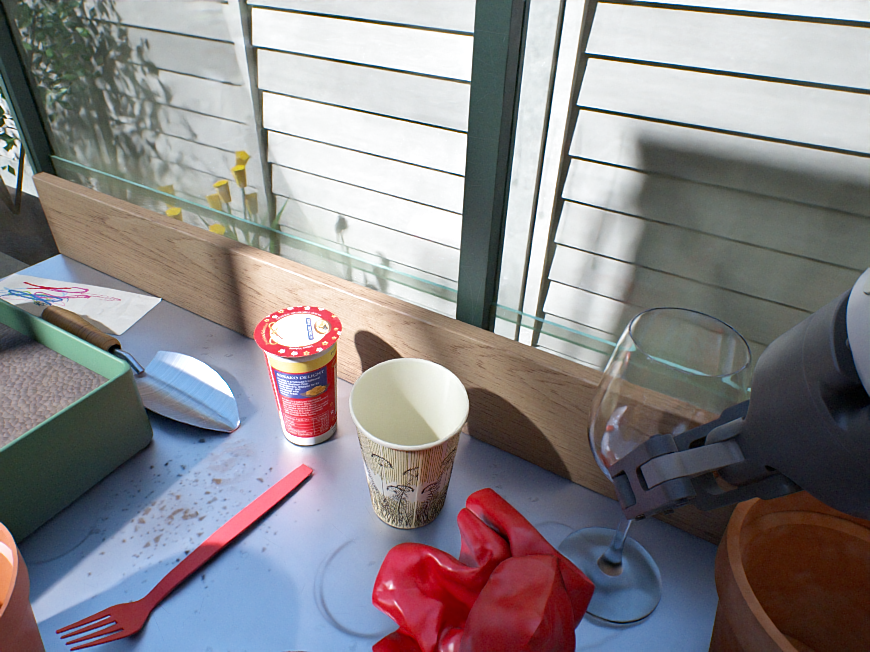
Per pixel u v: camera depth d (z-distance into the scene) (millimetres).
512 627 292
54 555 435
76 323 630
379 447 396
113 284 741
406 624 358
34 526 446
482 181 438
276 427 546
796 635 389
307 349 464
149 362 618
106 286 737
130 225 672
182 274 665
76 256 779
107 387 465
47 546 441
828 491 199
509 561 345
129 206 672
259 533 454
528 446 509
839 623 369
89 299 711
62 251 794
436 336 502
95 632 372
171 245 648
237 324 656
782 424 204
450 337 494
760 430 215
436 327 497
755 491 242
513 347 474
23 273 757
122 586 417
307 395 489
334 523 463
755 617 281
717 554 330
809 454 197
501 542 385
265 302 608
